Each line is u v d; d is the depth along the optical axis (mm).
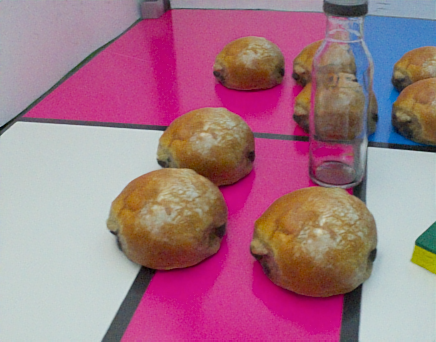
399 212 481
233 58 724
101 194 533
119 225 432
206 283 418
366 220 400
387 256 431
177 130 532
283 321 379
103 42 950
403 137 602
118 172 568
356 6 427
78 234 479
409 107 581
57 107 724
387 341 355
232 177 526
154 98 729
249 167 545
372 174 539
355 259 380
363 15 434
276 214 406
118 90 761
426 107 569
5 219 503
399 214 479
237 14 1075
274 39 923
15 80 698
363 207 408
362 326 369
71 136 646
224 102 705
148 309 396
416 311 376
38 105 735
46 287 420
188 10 1123
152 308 397
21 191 545
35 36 733
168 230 409
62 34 811
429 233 416
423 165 548
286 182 535
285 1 1079
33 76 741
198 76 789
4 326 383
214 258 443
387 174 537
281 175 546
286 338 365
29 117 702
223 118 531
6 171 582
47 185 553
